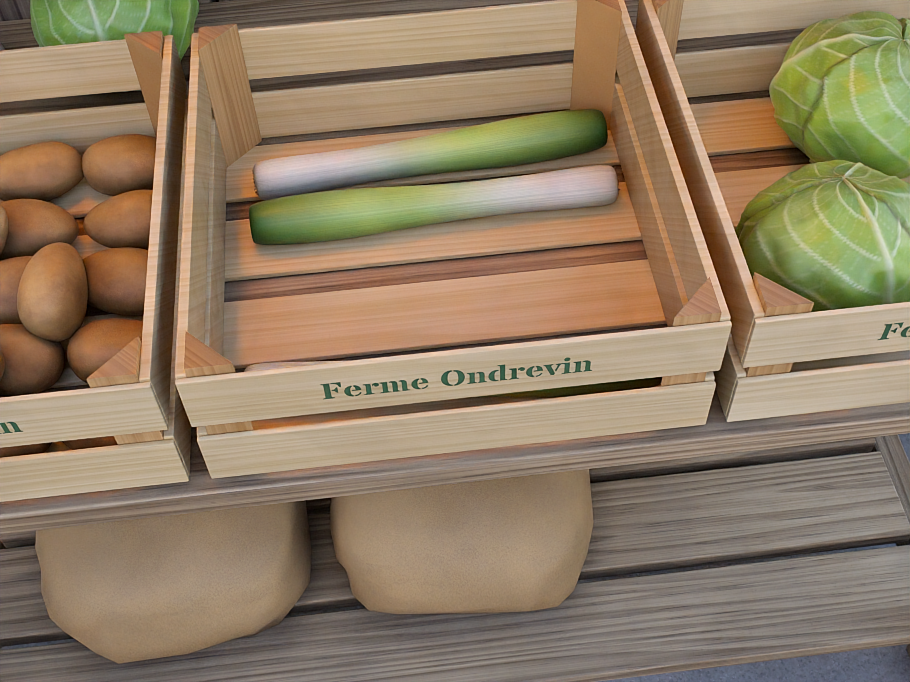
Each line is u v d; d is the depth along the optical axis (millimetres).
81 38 963
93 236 904
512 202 914
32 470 753
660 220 856
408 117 999
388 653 1196
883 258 746
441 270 910
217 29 898
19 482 763
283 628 1216
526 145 946
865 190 769
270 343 861
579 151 961
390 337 862
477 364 716
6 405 694
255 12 1124
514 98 995
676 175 793
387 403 738
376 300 884
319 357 853
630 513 1289
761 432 809
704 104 1015
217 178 917
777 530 1272
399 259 910
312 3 1131
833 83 867
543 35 946
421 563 1123
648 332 711
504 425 775
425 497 1141
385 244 920
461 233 926
